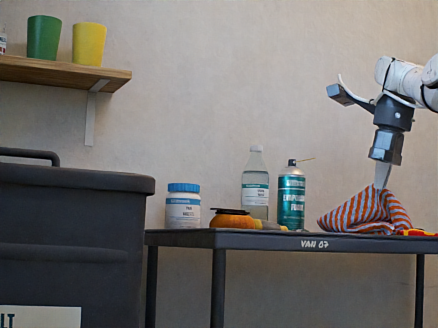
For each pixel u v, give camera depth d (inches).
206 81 62.40
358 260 67.28
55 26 52.74
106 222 40.91
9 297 38.20
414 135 71.69
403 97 56.84
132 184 41.28
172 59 61.24
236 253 61.98
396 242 48.94
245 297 61.93
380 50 70.93
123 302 40.95
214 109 62.46
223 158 62.35
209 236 44.12
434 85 47.39
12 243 38.54
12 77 53.59
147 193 42.19
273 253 63.51
